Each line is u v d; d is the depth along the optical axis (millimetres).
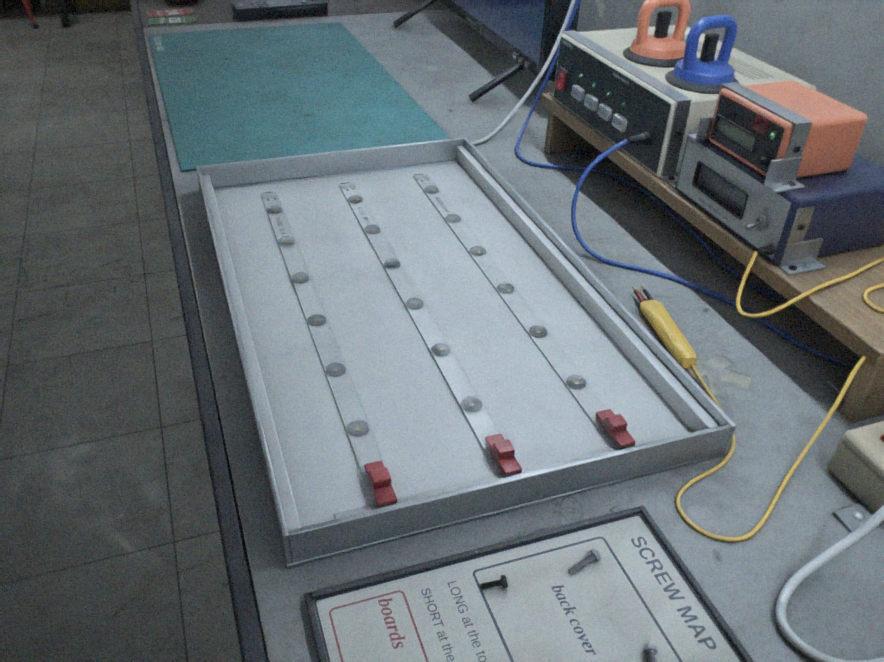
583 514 528
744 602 476
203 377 632
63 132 3023
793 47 889
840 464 552
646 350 644
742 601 477
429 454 565
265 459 519
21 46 3862
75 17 4300
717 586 485
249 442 574
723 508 536
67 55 3771
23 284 2167
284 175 918
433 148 962
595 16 1261
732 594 481
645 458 546
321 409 600
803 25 870
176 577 1416
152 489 1582
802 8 867
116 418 1746
